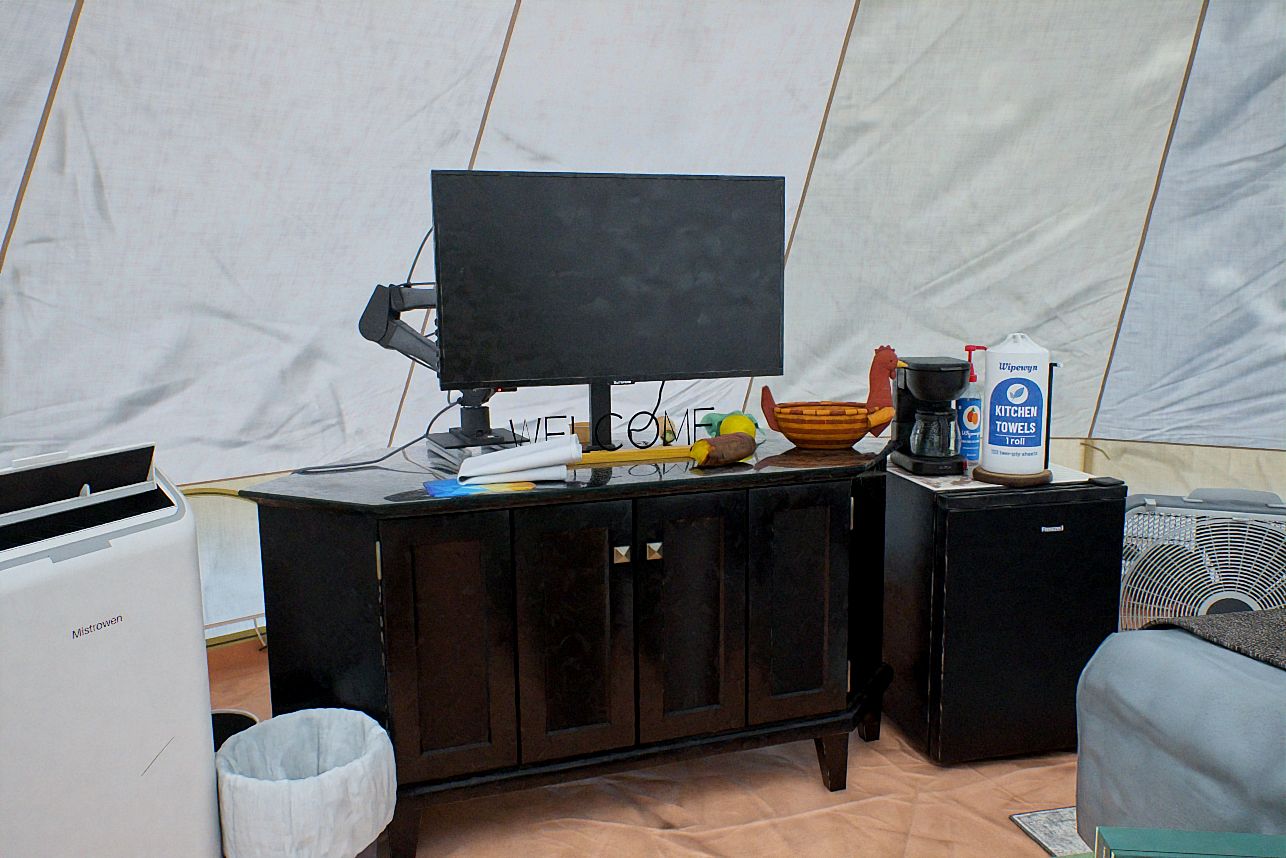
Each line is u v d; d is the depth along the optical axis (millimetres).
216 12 1543
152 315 2039
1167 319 2656
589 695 1925
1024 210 2374
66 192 1715
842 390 3083
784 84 2067
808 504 2016
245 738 1749
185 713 1525
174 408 2334
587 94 1987
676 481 1880
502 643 1846
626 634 1925
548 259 1932
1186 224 2363
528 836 1995
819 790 2160
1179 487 3156
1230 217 2299
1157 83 2054
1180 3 1896
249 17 1572
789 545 2022
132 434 2362
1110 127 2154
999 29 1960
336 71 1729
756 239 2057
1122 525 2230
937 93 2102
